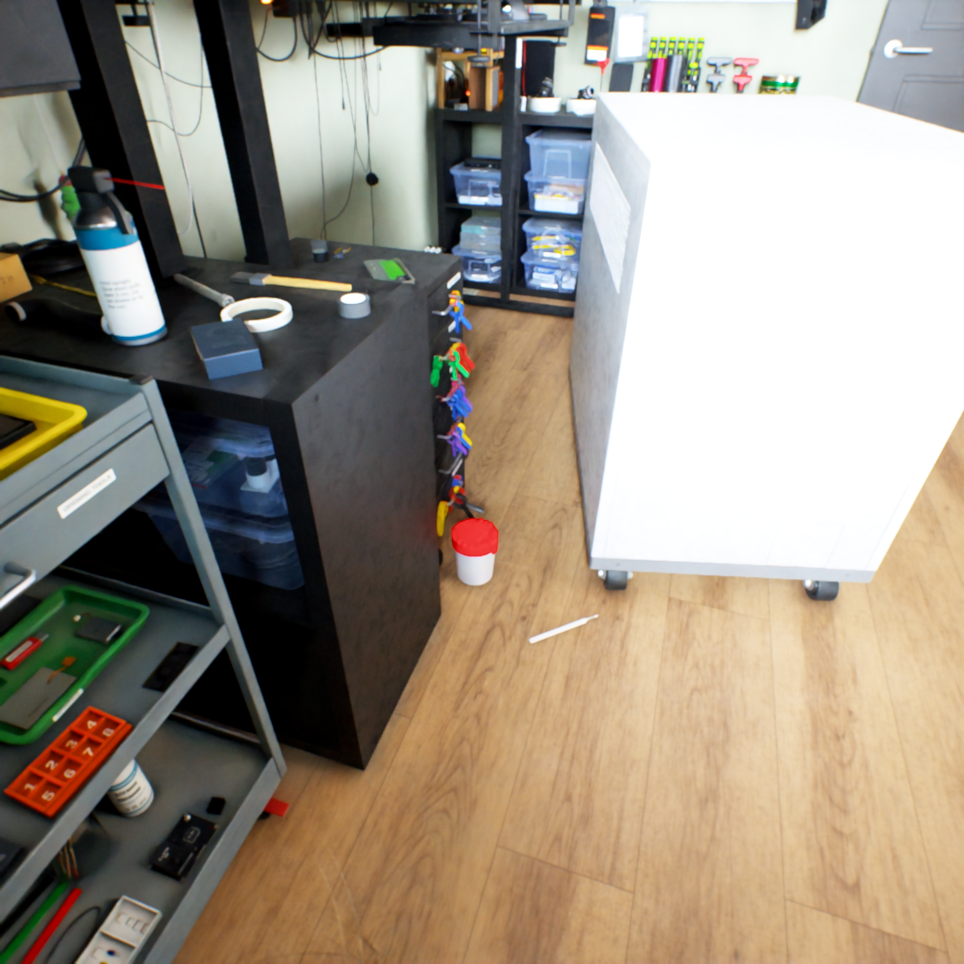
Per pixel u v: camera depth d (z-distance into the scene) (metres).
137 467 0.604
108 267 0.736
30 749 0.676
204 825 0.915
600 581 1.526
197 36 1.495
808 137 1.114
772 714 1.240
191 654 0.773
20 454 0.507
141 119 0.880
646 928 0.950
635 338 1.087
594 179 1.653
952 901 0.981
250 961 0.914
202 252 1.645
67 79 0.469
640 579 1.532
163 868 0.858
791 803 1.101
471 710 1.243
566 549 1.615
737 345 1.084
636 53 2.626
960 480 1.864
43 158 1.204
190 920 0.848
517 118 2.463
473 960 0.916
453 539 1.452
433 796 1.107
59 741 0.674
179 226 1.554
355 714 1.045
